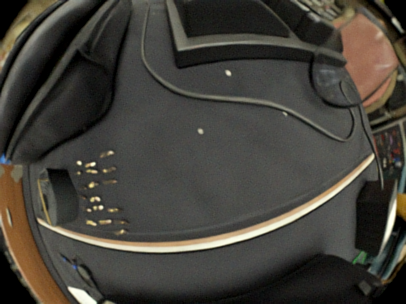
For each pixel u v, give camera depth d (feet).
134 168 0.370
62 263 0.234
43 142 0.253
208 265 0.307
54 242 0.265
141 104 0.409
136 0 0.681
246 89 0.420
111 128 0.394
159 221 0.341
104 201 0.346
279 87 0.426
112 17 0.285
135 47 0.474
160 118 0.399
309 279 0.184
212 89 0.419
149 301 0.253
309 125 0.399
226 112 0.403
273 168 0.371
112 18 0.287
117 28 0.347
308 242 0.310
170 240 0.329
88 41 0.172
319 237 0.310
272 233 0.326
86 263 0.271
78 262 0.264
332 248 0.289
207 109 0.404
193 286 0.285
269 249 0.315
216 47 0.361
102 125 0.397
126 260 0.300
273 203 0.351
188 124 0.395
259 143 0.385
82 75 0.217
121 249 0.322
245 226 0.338
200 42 0.347
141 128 0.393
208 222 0.342
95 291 0.223
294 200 0.350
